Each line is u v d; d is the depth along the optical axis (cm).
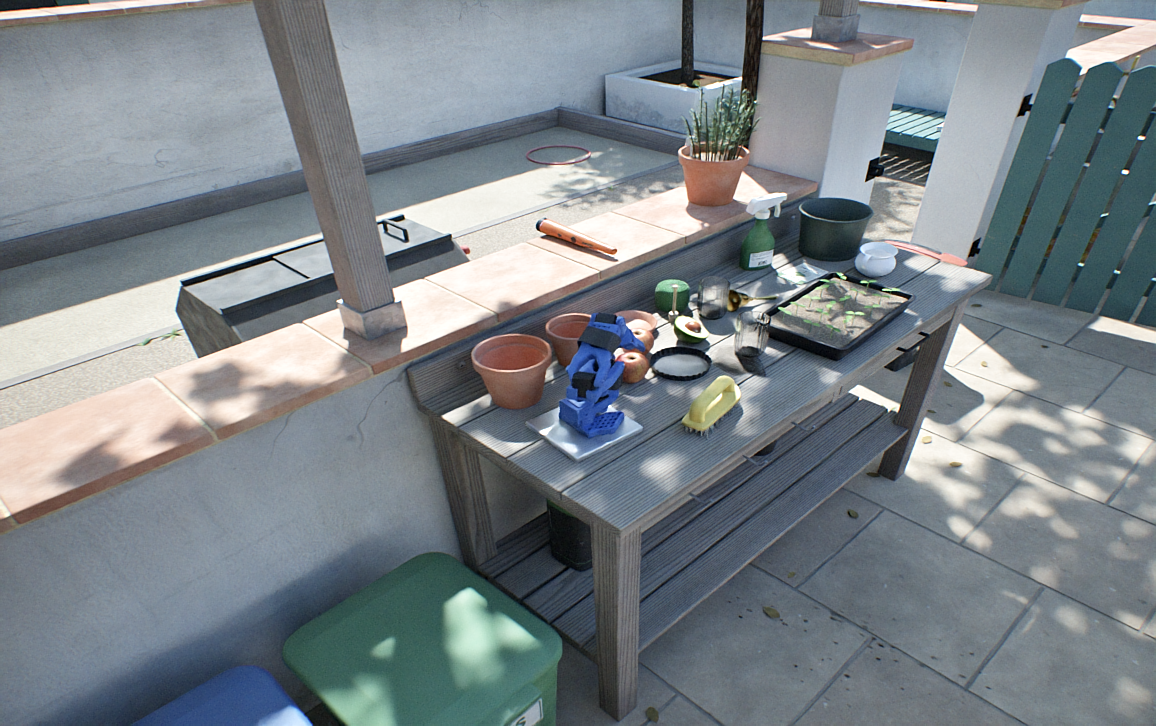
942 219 333.9
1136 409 271.6
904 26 502.0
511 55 519.7
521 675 130.9
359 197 128.0
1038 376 289.6
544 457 134.1
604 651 156.0
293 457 137.2
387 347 141.6
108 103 373.6
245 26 398.4
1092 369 293.3
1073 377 288.8
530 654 134.1
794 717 174.4
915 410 220.6
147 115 387.7
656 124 569.4
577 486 127.8
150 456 115.7
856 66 196.4
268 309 170.6
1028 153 294.4
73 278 365.8
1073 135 282.7
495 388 142.1
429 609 142.1
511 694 128.6
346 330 147.0
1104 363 296.8
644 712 175.4
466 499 166.7
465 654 133.8
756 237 189.3
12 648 117.7
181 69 388.0
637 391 150.8
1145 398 277.1
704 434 139.2
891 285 188.0
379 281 139.3
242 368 136.0
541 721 148.5
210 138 413.8
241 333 166.2
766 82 209.5
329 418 138.5
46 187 373.2
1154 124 267.6
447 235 197.0
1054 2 265.5
